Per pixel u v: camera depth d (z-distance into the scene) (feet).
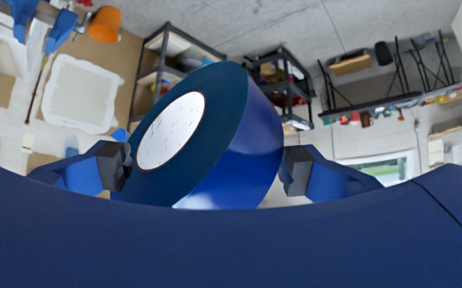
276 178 9.351
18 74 3.524
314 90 8.779
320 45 7.032
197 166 0.218
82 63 5.409
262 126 0.255
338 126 8.144
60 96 4.739
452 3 3.524
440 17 4.293
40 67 4.457
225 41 7.263
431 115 5.299
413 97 4.868
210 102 0.307
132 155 0.358
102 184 0.249
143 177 0.275
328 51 7.354
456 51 4.779
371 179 0.175
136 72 6.759
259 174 0.235
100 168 0.244
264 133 0.254
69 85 4.993
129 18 6.183
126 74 6.457
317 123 8.885
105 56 6.022
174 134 0.431
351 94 8.137
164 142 0.415
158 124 0.413
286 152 0.272
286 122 7.060
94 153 0.245
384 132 6.629
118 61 6.335
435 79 5.458
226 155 0.209
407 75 6.469
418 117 5.718
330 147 8.094
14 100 3.773
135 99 6.501
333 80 8.940
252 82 0.295
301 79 8.699
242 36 6.921
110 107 5.791
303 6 5.317
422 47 6.026
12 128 3.589
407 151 5.640
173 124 0.428
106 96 5.771
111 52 6.207
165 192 0.219
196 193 0.197
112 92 5.950
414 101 5.250
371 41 6.388
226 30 6.659
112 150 0.259
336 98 8.593
